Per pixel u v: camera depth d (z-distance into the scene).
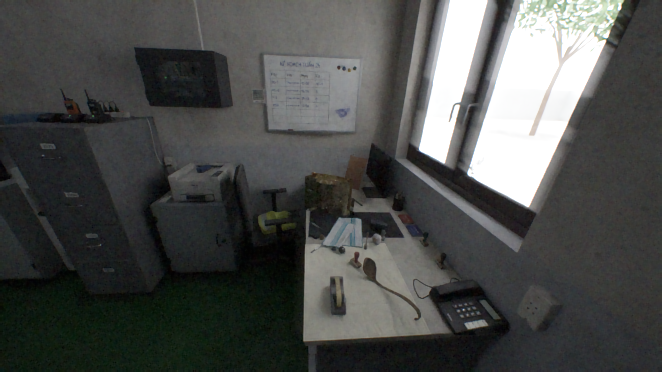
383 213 1.594
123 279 1.715
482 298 0.878
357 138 2.019
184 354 1.379
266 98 1.810
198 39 1.626
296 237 1.791
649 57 0.469
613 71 0.525
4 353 1.346
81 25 1.542
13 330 1.474
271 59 1.703
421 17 1.463
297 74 1.758
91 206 1.449
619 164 0.515
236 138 1.940
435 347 0.869
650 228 0.468
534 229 0.711
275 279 1.955
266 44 1.670
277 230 1.643
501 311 0.833
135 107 1.781
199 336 1.483
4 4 1.466
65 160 1.317
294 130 1.895
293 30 1.646
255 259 2.178
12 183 1.634
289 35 1.657
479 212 1.034
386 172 1.588
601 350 0.547
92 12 1.518
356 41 1.705
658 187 0.457
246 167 2.055
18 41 1.552
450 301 0.890
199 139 1.920
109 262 1.640
